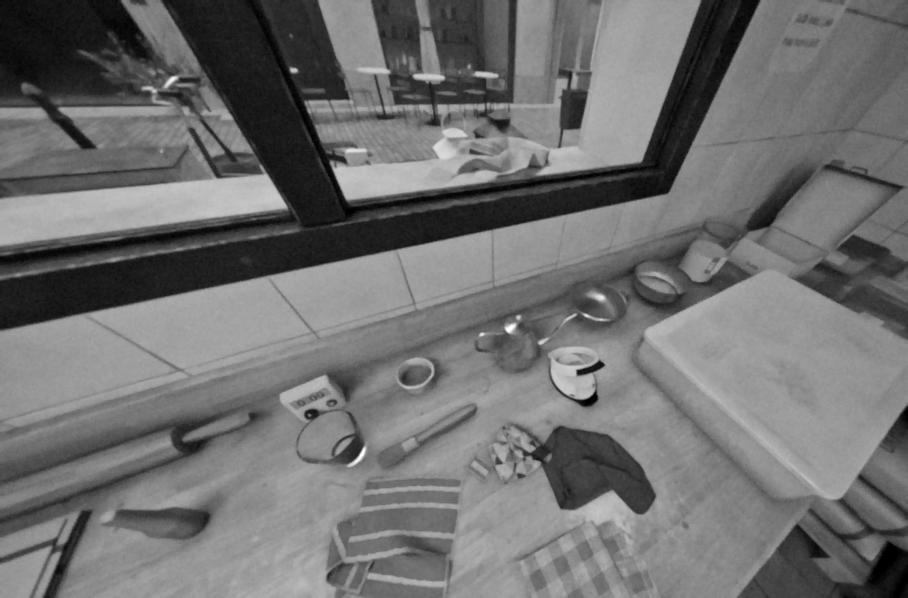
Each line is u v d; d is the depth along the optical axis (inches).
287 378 21.05
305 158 13.80
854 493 39.35
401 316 23.07
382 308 22.21
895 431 37.90
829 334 25.18
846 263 40.99
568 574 15.47
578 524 17.37
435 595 14.67
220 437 19.33
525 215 22.75
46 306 12.79
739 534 17.62
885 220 41.84
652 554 16.61
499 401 22.70
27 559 14.12
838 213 36.40
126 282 13.57
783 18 21.72
